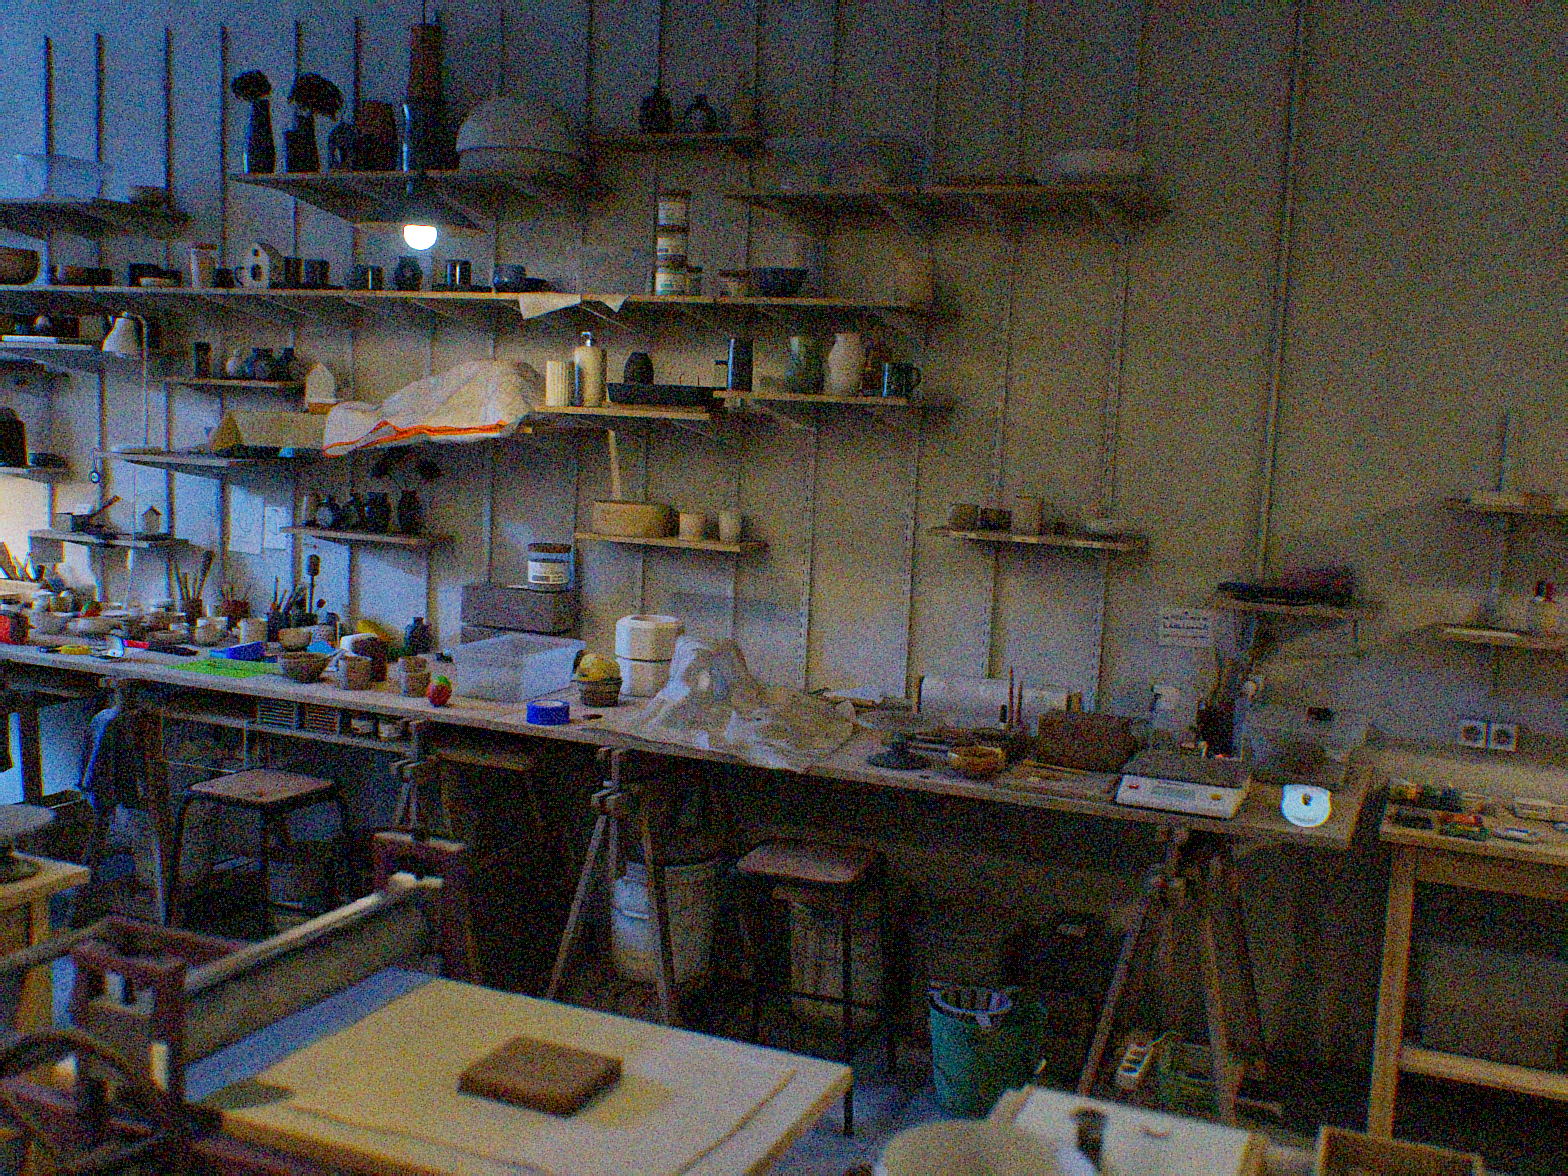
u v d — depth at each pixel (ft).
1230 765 12.591
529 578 16.663
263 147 16.513
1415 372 13.629
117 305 18.256
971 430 15.213
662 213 14.752
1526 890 12.105
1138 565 14.706
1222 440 14.309
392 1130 6.282
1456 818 12.610
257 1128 6.326
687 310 14.887
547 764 17.433
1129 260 14.486
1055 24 14.554
